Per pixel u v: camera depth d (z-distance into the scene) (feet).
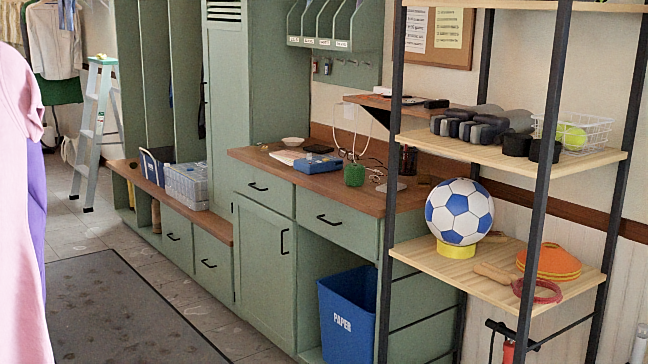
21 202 2.364
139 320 9.826
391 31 7.916
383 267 6.510
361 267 8.403
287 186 7.775
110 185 17.051
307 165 7.515
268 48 8.869
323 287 7.770
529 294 5.037
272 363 8.770
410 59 7.682
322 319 8.012
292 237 7.853
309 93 9.608
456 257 6.193
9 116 2.238
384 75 8.160
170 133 12.919
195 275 10.842
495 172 6.945
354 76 8.536
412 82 7.764
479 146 5.608
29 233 2.416
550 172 4.765
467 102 7.103
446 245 6.210
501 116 5.780
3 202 2.291
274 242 8.285
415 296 7.076
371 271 8.415
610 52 5.640
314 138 9.594
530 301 5.074
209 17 9.550
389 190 6.229
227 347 9.153
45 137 20.115
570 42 5.945
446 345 7.719
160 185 11.865
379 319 6.781
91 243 12.953
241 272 9.243
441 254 6.286
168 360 8.745
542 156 4.722
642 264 5.726
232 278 9.586
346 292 8.318
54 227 13.816
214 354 8.923
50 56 17.949
